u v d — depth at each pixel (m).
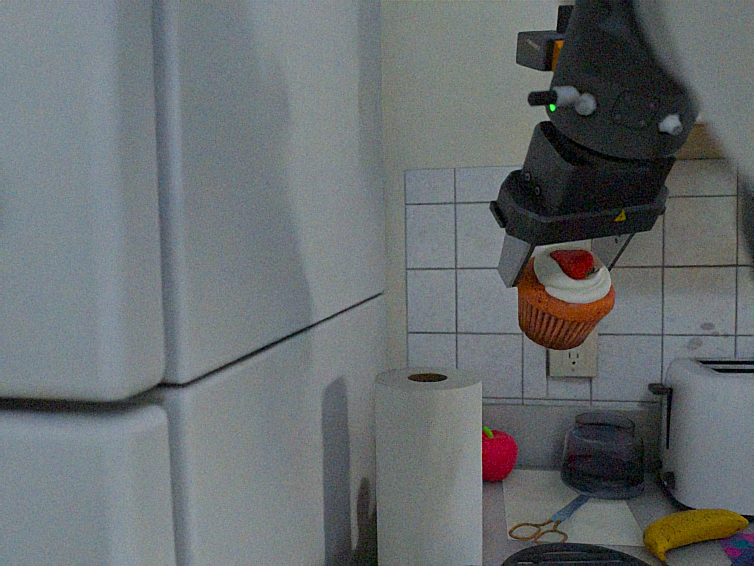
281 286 0.511
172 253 0.350
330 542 0.653
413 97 1.015
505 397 1.014
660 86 0.316
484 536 0.763
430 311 1.028
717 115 0.111
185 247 0.354
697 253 0.940
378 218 0.931
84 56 0.283
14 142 0.293
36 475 0.303
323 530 0.628
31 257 0.295
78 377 0.294
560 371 0.973
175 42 0.344
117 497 0.296
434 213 1.016
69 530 0.301
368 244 0.857
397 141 1.025
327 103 0.653
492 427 1.004
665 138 0.341
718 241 0.933
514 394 1.009
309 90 0.591
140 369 0.308
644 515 0.808
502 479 0.935
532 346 0.998
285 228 0.522
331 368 0.663
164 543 0.328
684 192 0.938
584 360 0.963
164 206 0.349
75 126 0.286
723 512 0.730
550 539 0.749
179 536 0.361
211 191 0.386
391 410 0.599
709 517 0.721
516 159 0.990
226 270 0.407
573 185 0.378
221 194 0.400
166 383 0.371
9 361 0.301
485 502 0.863
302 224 0.567
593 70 0.328
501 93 0.987
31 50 0.288
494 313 1.007
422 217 1.020
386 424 0.606
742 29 0.099
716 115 0.112
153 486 0.318
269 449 0.481
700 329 0.946
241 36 0.432
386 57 1.020
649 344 0.963
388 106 1.025
